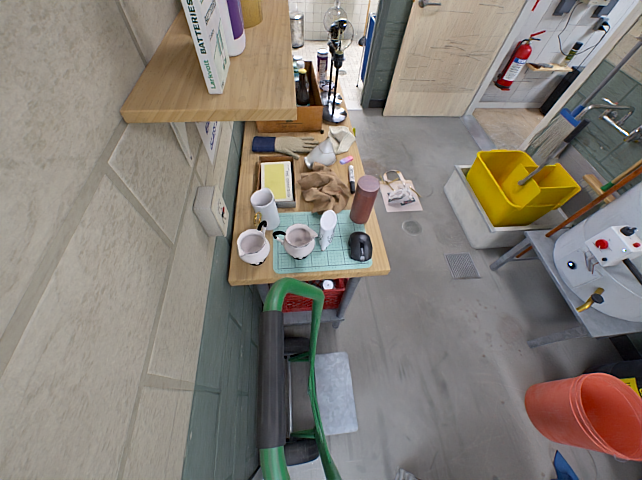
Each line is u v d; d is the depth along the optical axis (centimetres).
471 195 186.2
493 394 137.9
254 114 33.7
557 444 126.6
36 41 21.6
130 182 33.8
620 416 114.3
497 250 190.0
